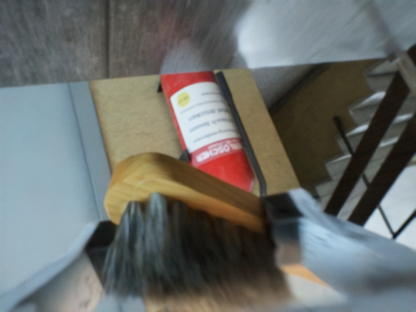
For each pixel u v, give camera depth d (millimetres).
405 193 3148
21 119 750
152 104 784
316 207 73
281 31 505
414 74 789
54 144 756
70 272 69
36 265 643
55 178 725
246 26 456
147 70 483
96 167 663
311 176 2892
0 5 283
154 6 352
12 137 726
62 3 304
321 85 2516
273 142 882
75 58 394
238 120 649
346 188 2441
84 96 718
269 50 557
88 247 74
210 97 643
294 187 846
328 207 2687
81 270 72
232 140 623
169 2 354
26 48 347
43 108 781
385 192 2113
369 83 2098
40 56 368
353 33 606
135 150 718
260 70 2208
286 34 520
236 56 537
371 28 612
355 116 2299
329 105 2484
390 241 56
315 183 2833
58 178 728
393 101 1912
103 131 707
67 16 322
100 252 74
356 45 673
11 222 657
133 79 793
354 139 2572
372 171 3238
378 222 3544
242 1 396
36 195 696
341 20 537
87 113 704
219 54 510
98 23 348
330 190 2916
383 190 2124
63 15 319
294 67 2368
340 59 724
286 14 460
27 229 663
